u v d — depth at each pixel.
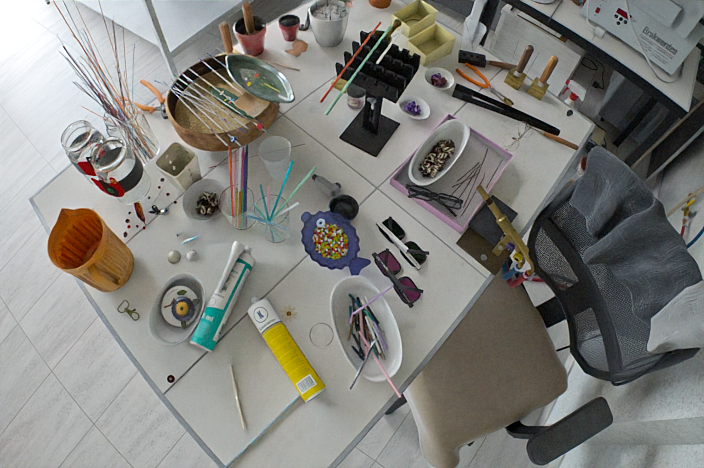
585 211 0.866
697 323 0.616
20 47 2.267
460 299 0.841
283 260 0.863
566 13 1.358
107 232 0.720
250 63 0.963
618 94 1.882
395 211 0.927
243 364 0.762
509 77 1.113
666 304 0.694
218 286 0.786
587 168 0.813
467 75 1.143
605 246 0.808
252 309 0.767
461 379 1.040
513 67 1.125
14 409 1.293
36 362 1.392
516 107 1.097
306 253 0.873
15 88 2.080
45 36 2.311
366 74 0.843
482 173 0.983
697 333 0.604
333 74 1.115
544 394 1.025
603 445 1.107
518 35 1.612
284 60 1.135
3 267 1.563
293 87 1.086
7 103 2.022
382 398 0.746
